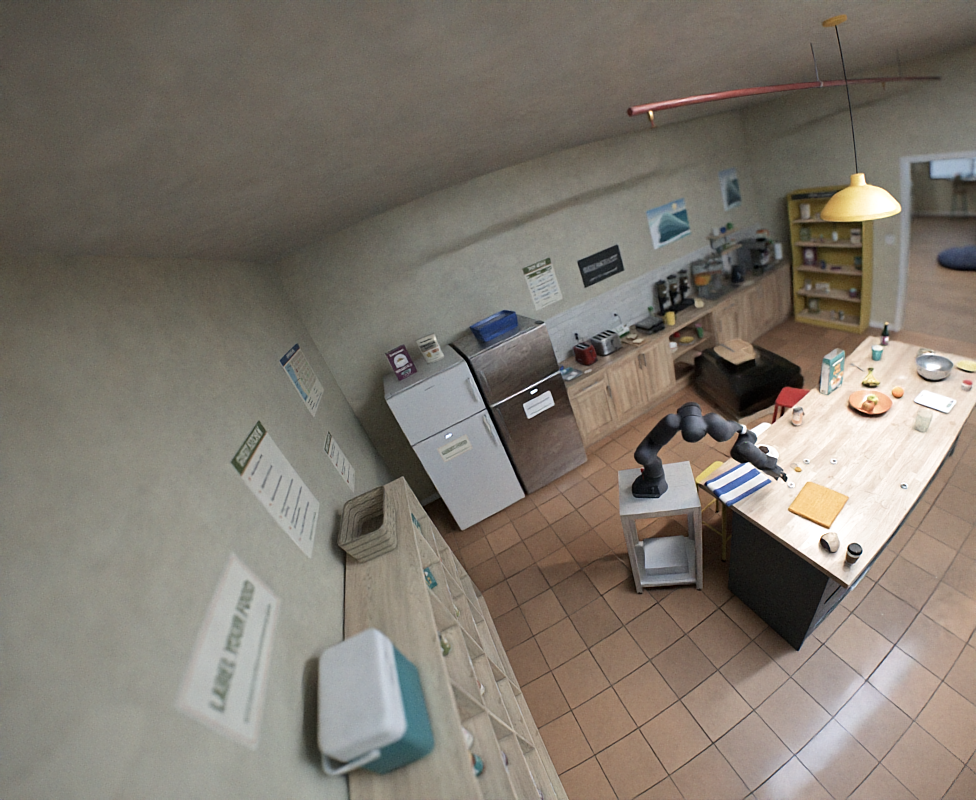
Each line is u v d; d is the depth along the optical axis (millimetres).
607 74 1343
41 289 612
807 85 1381
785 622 1610
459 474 3356
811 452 1780
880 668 1257
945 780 716
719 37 1116
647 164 3843
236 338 1698
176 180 758
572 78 1283
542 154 3321
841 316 3901
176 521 806
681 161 3970
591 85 1453
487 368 3128
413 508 2304
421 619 1258
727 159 4178
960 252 3630
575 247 3877
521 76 1107
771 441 1993
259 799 525
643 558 2456
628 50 1101
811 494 1556
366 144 1232
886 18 995
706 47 1222
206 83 489
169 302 1197
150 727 436
